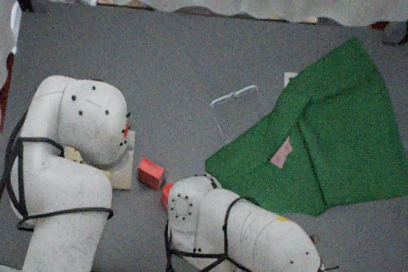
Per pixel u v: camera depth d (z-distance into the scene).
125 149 0.550
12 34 1.135
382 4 1.076
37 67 1.145
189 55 1.144
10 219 1.059
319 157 1.061
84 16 1.174
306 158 1.076
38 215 0.448
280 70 1.130
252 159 1.076
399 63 1.128
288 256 0.498
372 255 1.025
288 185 1.063
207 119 1.106
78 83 0.487
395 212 1.046
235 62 1.138
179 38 1.155
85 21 1.171
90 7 1.180
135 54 1.148
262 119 1.074
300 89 1.092
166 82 1.130
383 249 1.028
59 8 1.181
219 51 1.145
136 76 1.135
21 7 1.164
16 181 0.463
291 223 0.517
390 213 1.046
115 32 1.163
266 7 1.122
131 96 1.123
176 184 0.707
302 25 1.156
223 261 0.619
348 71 1.123
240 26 1.159
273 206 1.052
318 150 1.067
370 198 1.052
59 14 1.177
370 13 1.104
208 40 1.153
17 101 1.125
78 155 0.947
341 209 1.050
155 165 0.981
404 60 1.129
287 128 1.080
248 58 1.139
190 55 1.144
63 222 0.446
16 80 1.138
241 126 1.100
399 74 1.121
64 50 1.154
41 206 0.456
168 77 1.132
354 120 1.095
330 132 1.089
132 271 1.027
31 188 0.454
